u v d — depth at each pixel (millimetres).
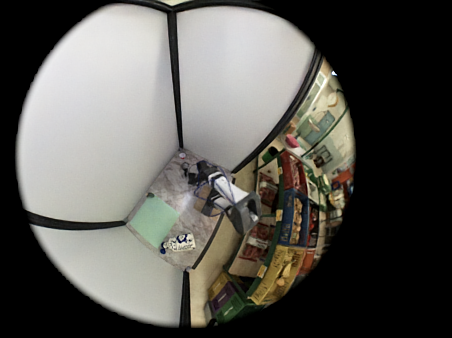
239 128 392
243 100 285
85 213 193
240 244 672
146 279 143
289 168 580
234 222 211
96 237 188
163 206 545
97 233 213
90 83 108
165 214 514
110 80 150
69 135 114
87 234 160
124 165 344
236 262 524
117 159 299
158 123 431
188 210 533
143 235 422
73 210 142
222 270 553
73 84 70
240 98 287
